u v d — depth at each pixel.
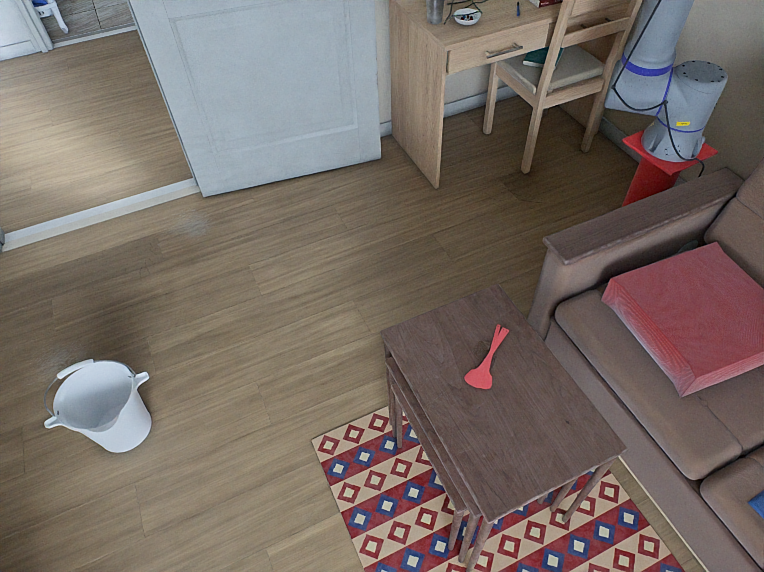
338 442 1.902
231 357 2.139
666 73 1.766
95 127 3.136
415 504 1.763
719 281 1.654
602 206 2.609
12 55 3.655
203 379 2.080
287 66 2.356
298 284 2.361
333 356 2.128
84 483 1.843
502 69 2.644
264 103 2.451
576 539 1.684
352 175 2.805
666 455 1.529
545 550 1.667
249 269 2.423
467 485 1.241
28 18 3.530
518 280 2.340
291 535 1.721
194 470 1.860
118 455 1.901
